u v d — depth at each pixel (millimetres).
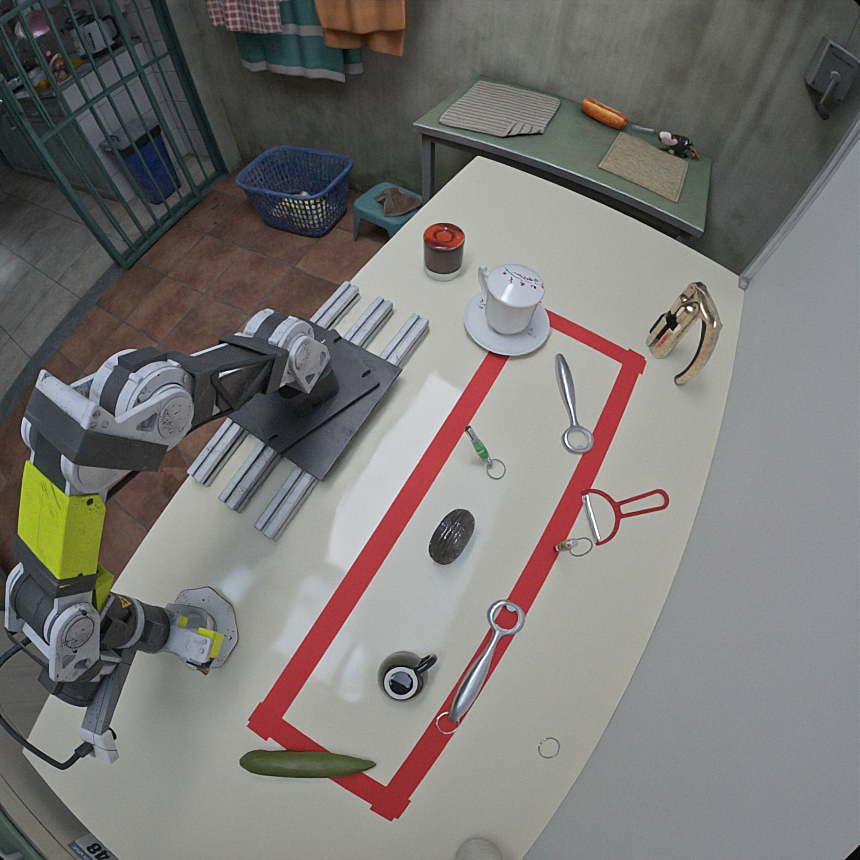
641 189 854
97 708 283
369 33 947
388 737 448
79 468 221
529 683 474
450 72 1156
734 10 572
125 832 357
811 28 474
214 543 546
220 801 399
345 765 411
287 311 1588
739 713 262
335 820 399
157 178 1815
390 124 1461
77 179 1936
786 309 528
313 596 521
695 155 941
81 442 217
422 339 680
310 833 389
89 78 1311
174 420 300
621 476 585
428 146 1023
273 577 530
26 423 227
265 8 926
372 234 1760
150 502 1276
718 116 850
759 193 957
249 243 1761
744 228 1083
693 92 835
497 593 523
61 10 1228
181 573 527
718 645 349
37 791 358
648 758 331
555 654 489
